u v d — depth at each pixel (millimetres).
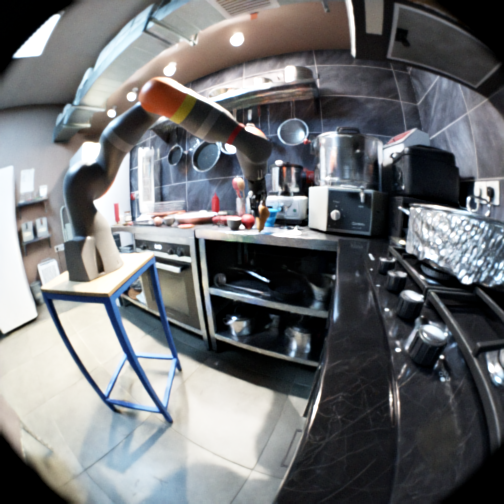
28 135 853
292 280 1085
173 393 870
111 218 1858
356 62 797
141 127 486
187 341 1343
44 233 1433
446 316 145
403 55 221
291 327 1020
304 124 1135
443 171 462
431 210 252
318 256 1219
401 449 52
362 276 356
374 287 289
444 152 435
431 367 110
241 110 1274
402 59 241
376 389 117
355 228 787
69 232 1888
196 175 1599
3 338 551
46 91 666
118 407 665
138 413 674
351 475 50
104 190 570
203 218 1159
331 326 215
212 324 1161
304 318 1069
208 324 1220
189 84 1365
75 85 969
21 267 985
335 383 133
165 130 1570
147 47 610
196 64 1077
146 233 1194
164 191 1808
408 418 73
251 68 1117
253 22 611
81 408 538
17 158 822
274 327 1258
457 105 324
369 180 732
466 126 327
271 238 837
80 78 905
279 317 1239
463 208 457
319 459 69
